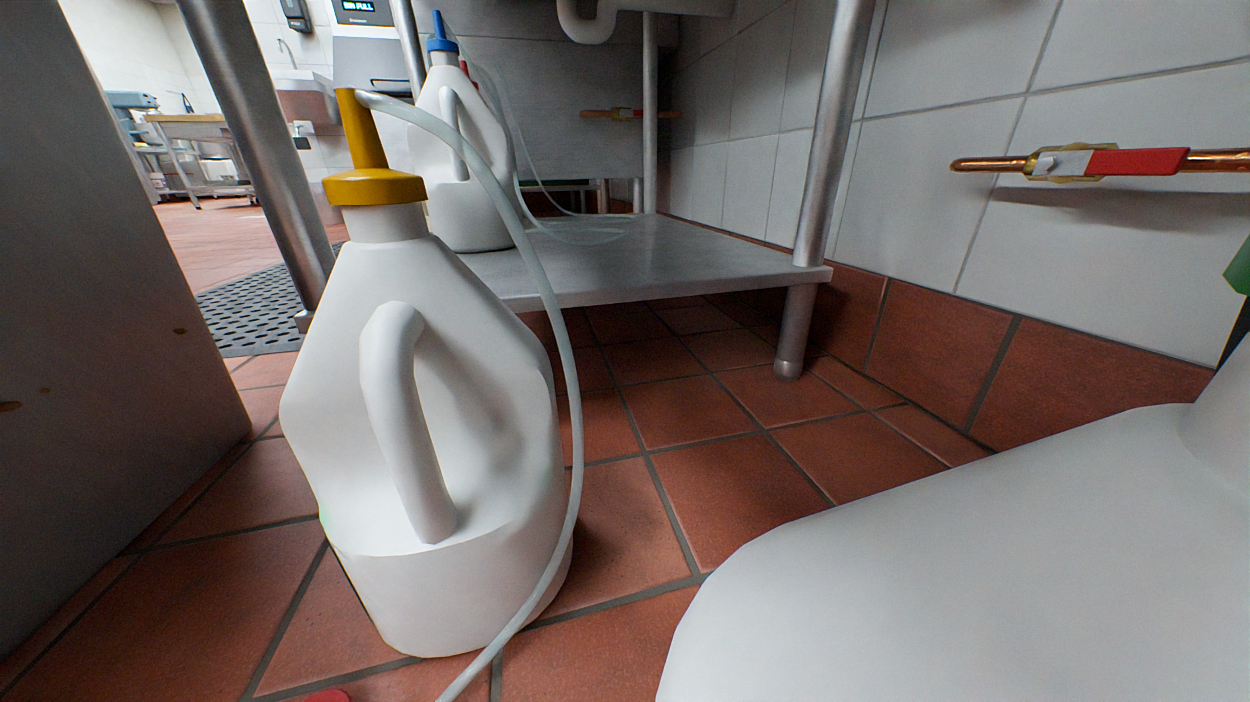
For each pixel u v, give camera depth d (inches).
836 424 19.11
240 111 11.88
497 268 20.84
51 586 11.31
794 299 20.75
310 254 14.00
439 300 8.13
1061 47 13.30
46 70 12.36
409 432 7.13
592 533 13.64
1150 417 2.01
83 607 11.61
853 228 22.85
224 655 10.35
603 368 24.98
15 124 11.48
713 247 25.23
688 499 14.97
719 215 38.78
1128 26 11.82
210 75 11.50
